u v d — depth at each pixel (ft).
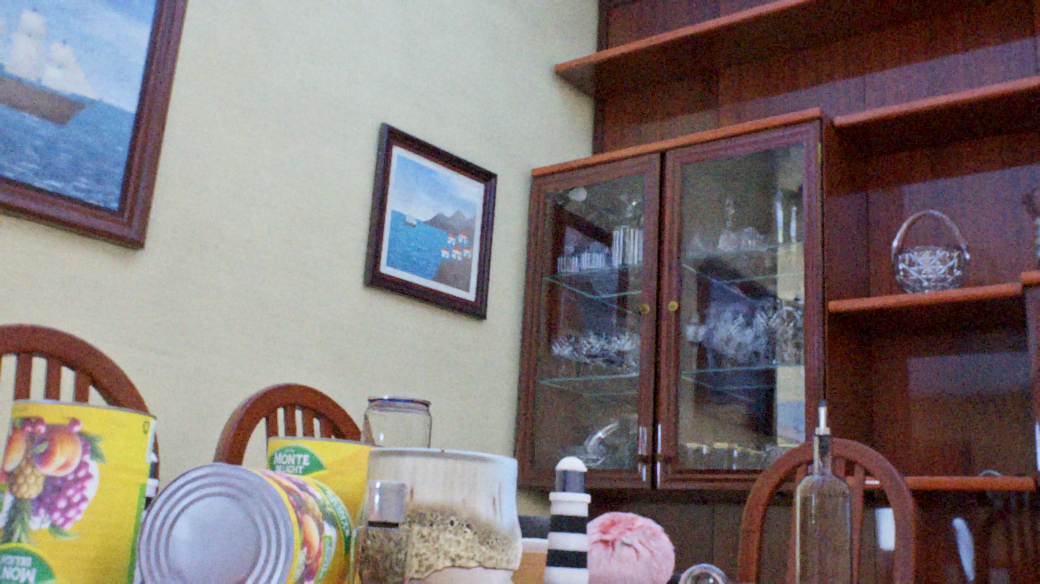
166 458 7.032
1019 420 8.063
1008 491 7.193
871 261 9.105
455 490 1.762
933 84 9.123
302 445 2.091
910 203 9.007
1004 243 8.440
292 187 8.125
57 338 4.230
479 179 9.753
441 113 9.539
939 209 8.837
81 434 1.740
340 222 8.461
